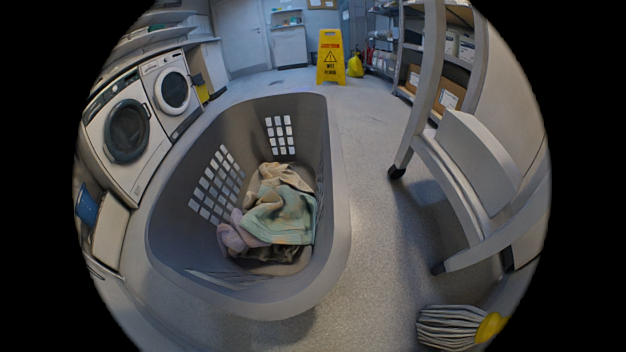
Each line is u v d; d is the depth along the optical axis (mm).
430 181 491
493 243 106
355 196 482
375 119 795
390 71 1080
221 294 105
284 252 358
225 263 312
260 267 355
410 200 451
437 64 174
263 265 359
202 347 155
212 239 326
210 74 1270
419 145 327
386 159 580
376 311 260
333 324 253
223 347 182
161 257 134
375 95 1077
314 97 407
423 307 231
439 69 183
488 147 146
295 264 359
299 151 565
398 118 810
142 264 296
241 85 1812
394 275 314
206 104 1494
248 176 542
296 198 386
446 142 273
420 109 281
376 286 304
